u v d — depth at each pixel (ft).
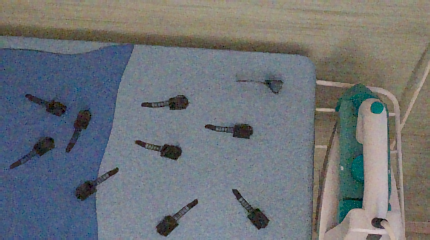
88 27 3.553
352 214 2.554
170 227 2.903
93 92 3.253
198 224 2.917
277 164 3.049
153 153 3.088
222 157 3.071
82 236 2.892
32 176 3.042
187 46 3.627
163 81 3.278
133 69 3.316
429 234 5.855
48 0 3.373
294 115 3.171
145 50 3.370
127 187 3.008
